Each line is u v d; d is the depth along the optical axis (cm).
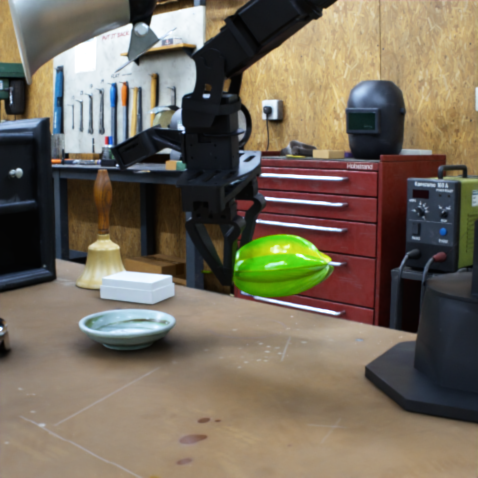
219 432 48.7
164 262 339.7
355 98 247.1
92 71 381.3
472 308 52.3
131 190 398.9
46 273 99.9
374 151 246.3
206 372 61.7
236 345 70.0
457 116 259.0
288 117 316.0
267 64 321.0
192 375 60.9
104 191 96.3
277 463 43.7
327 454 44.9
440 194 208.6
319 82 302.0
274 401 54.7
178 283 310.2
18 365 62.5
